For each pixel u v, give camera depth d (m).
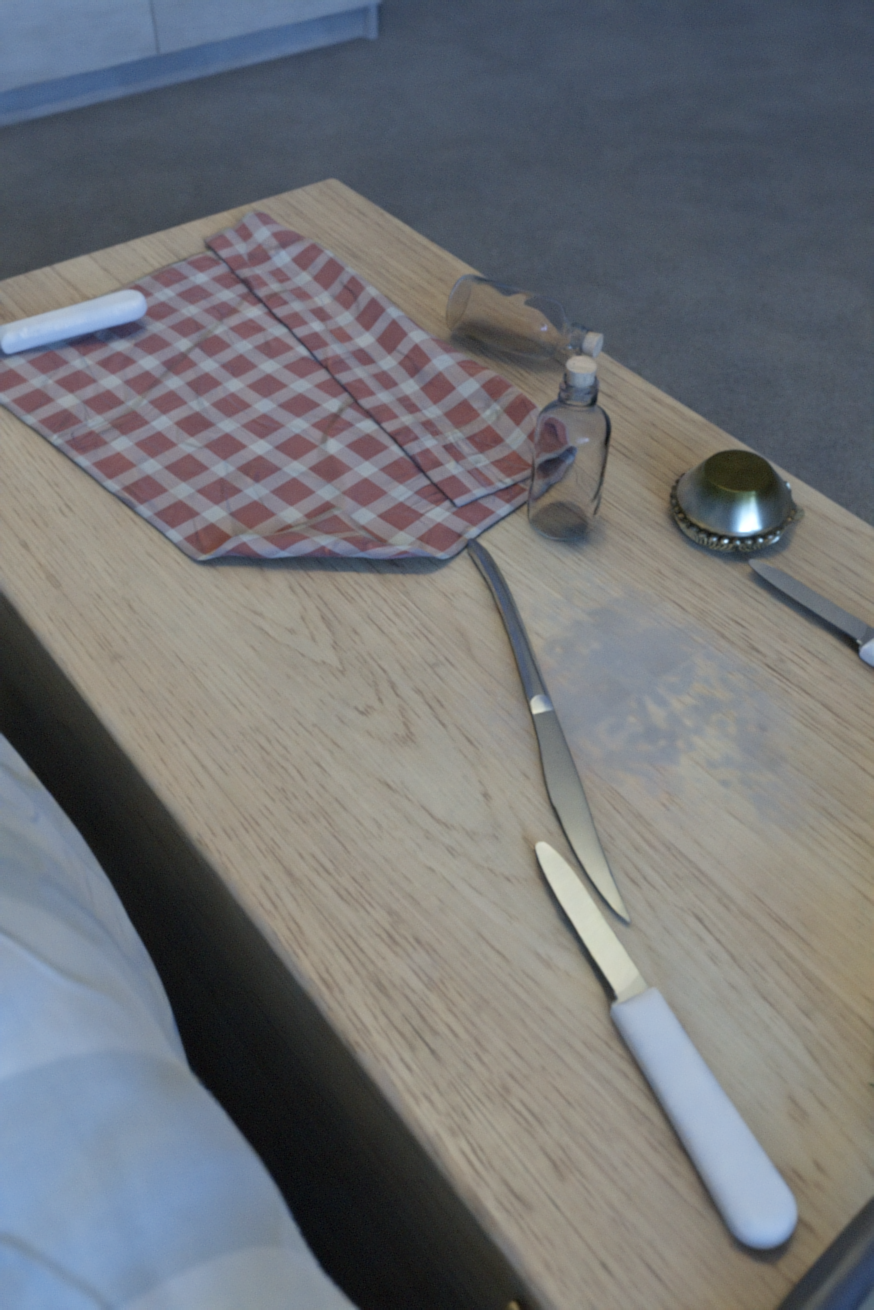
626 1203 0.400
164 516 0.636
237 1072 0.705
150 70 2.148
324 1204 0.662
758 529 0.618
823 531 0.647
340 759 0.527
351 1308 0.278
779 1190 0.391
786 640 0.588
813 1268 0.373
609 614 0.597
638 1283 0.383
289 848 0.494
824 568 0.626
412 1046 0.436
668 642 0.583
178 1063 0.295
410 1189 0.468
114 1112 0.249
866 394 1.550
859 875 0.493
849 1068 0.435
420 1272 0.527
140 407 0.704
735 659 0.578
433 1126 0.416
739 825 0.509
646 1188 0.403
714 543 0.626
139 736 0.533
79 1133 0.241
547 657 0.575
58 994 0.260
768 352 1.614
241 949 0.526
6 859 0.300
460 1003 0.448
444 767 0.526
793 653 0.582
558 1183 0.404
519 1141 0.413
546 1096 0.424
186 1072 0.296
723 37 2.436
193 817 0.503
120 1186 0.240
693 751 0.537
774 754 0.537
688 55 2.362
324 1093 0.521
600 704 0.554
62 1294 0.224
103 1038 0.262
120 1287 0.229
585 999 0.451
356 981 0.453
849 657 0.581
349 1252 0.667
